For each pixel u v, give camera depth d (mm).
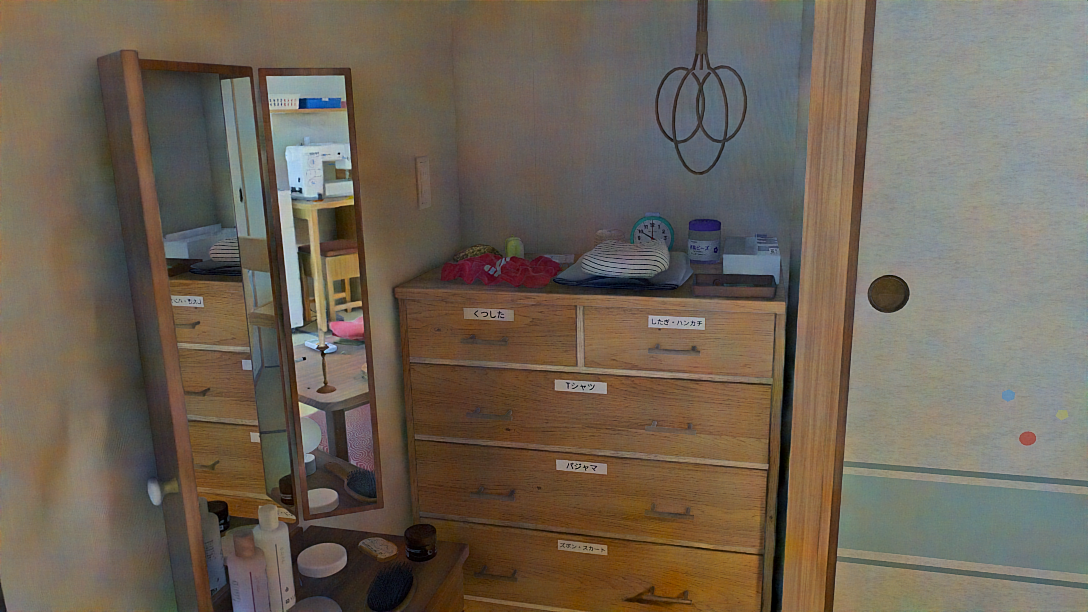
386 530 1781
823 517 1570
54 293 912
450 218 2078
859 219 1459
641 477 1694
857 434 1552
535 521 1783
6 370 857
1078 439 1454
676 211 1998
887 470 1554
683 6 1883
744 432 1615
